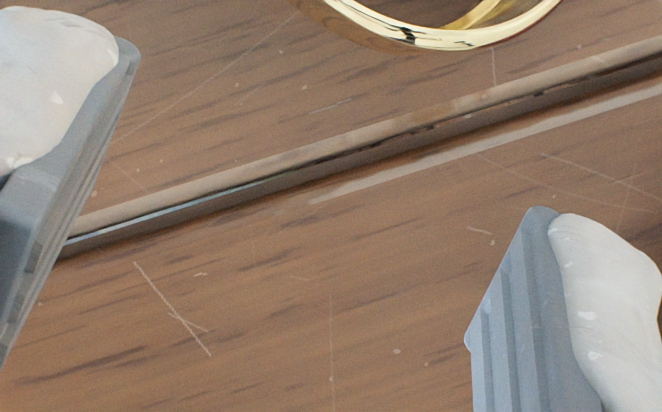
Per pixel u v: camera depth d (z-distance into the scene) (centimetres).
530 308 13.9
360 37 29.1
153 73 30.1
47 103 13.1
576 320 13.5
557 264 14.4
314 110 30.6
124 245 30.5
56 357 30.4
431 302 31.5
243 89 30.4
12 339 12.4
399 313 31.4
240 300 30.9
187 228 30.6
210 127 30.4
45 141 12.6
